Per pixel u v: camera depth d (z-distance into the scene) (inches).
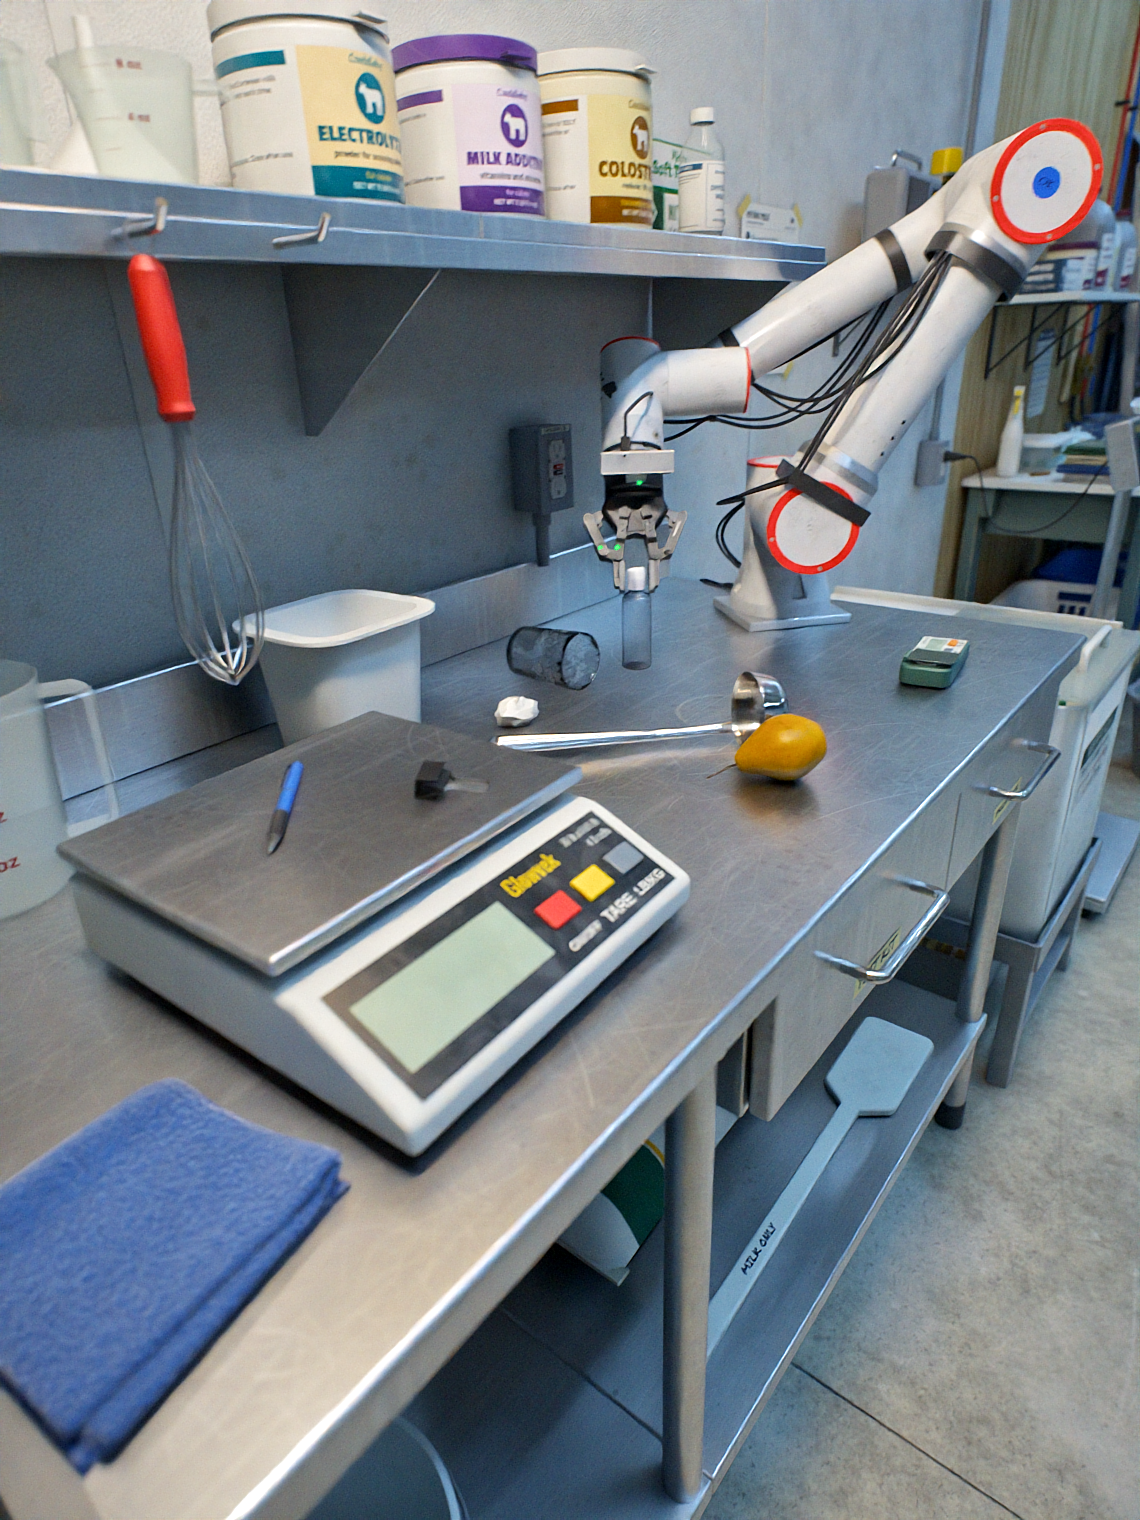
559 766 27.29
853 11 67.32
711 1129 27.67
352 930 21.71
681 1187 28.44
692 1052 21.84
